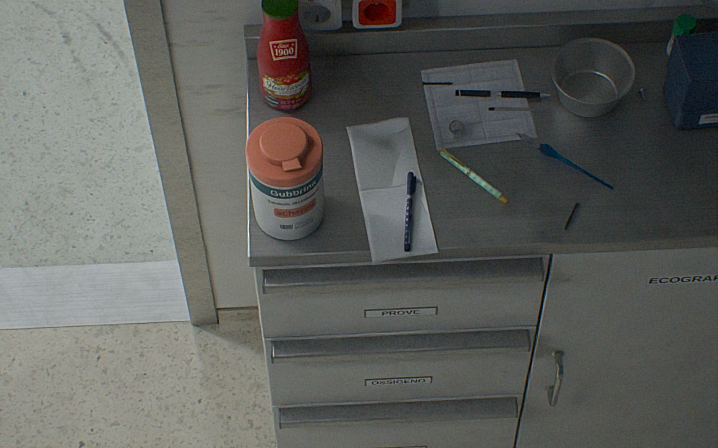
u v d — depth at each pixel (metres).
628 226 2.168
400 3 2.214
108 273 3.180
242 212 2.772
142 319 3.117
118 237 3.233
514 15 2.328
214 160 2.628
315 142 2.055
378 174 2.221
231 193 2.717
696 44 2.199
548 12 2.331
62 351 3.079
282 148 2.031
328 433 2.668
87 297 3.148
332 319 2.317
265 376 3.043
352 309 2.294
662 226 2.168
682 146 2.247
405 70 2.333
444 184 2.212
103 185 3.309
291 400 2.549
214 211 2.765
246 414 2.996
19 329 3.108
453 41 2.338
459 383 2.526
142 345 3.085
